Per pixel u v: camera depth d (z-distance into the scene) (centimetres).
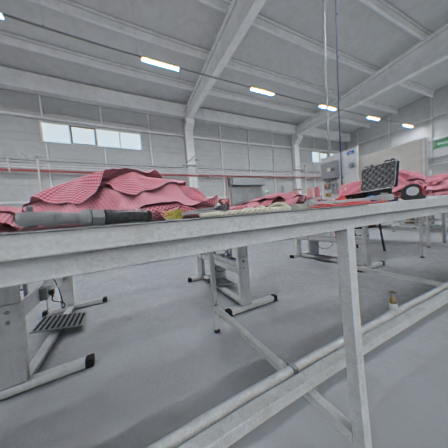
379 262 250.4
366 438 51.7
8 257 21.1
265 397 61.7
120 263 26.9
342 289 52.2
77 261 24.8
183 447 50.7
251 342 94.6
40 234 22.2
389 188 118.3
